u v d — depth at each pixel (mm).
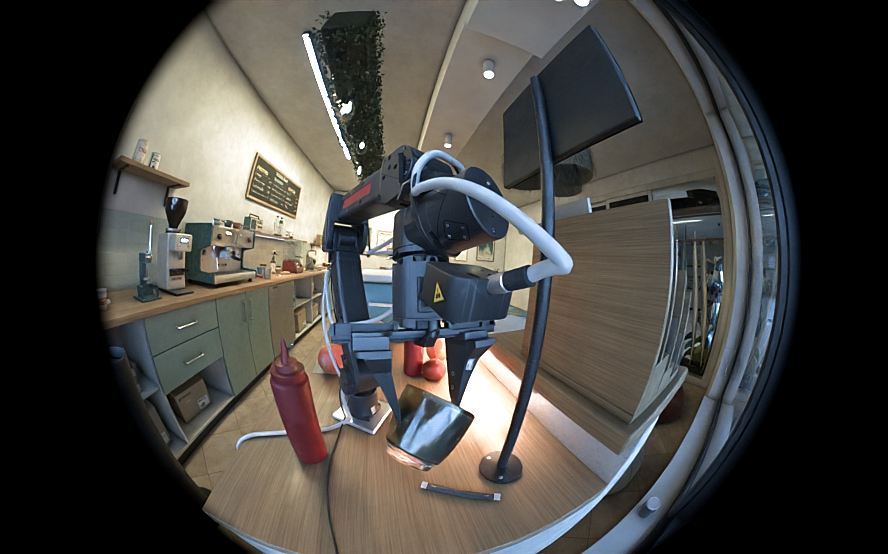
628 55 601
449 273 108
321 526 69
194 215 787
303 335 2354
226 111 777
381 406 346
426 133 1707
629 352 157
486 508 136
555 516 102
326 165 3227
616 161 2121
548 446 246
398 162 187
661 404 131
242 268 1306
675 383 156
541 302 206
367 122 1253
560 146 196
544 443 255
